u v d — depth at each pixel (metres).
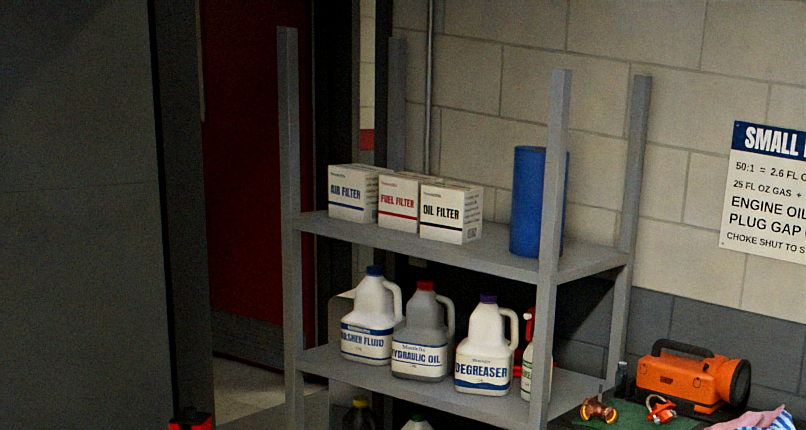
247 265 5.073
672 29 2.595
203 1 4.720
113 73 3.137
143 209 3.350
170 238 3.516
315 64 4.644
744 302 2.731
